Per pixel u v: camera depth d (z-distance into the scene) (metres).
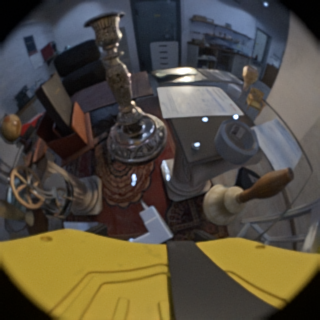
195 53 1.748
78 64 0.623
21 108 0.553
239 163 0.220
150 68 2.326
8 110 0.372
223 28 1.311
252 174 0.196
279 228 0.571
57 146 0.214
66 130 0.216
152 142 0.228
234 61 1.786
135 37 1.535
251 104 0.308
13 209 0.079
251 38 1.251
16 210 0.088
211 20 1.094
